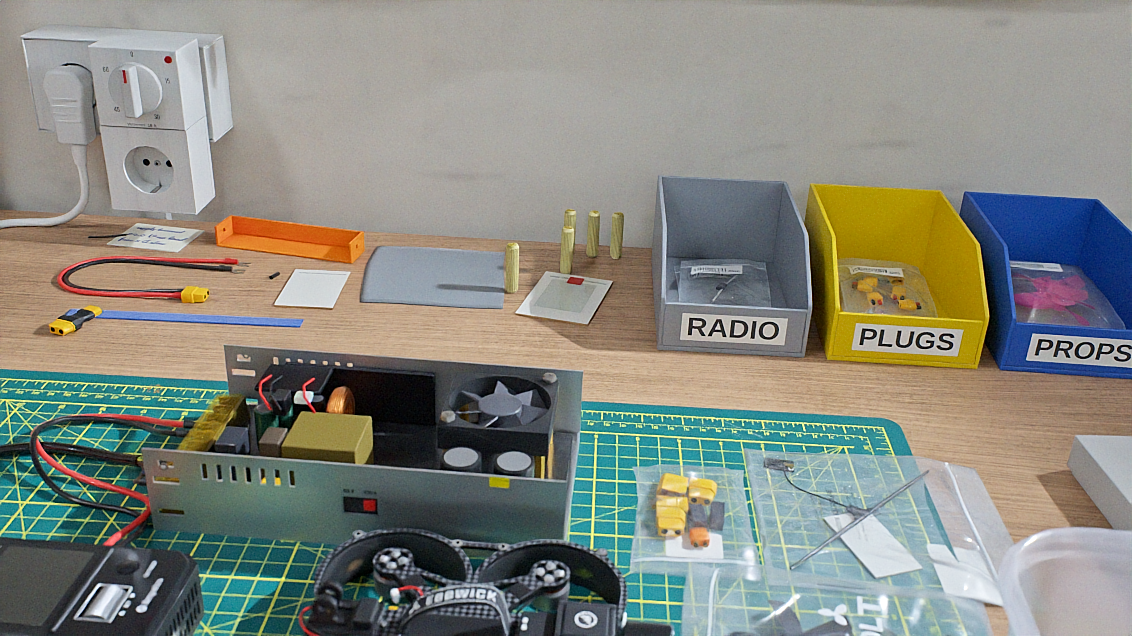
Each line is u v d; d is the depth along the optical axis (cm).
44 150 97.4
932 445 68.7
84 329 78.2
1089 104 90.0
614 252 92.6
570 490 61.1
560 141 94.1
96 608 47.0
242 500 56.5
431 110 93.6
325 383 63.8
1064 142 91.5
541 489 54.7
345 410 64.4
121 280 85.6
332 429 59.8
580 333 80.5
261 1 90.4
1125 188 92.9
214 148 96.3
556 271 90.3
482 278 88.3
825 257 81.1
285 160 96.4
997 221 89.8
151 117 85.7
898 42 88.7
